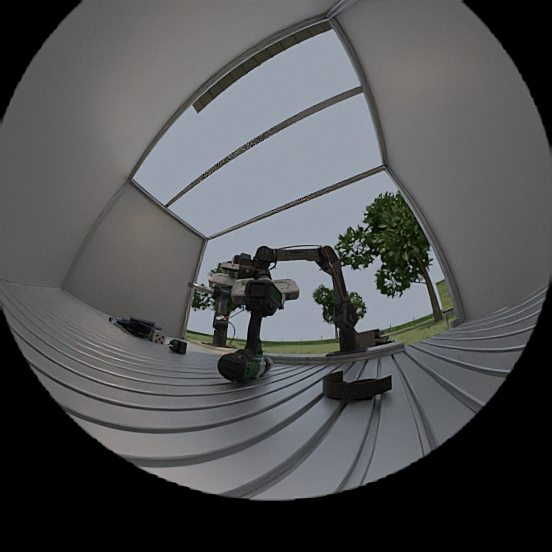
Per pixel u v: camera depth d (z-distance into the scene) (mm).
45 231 132
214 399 117
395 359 248
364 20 232
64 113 67
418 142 420
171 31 115
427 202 513
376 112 648
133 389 69
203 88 614
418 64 199
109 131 230
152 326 467
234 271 666
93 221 646
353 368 278
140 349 247
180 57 216
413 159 513
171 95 403
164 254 1131
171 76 273
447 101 187
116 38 54
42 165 70
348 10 241
